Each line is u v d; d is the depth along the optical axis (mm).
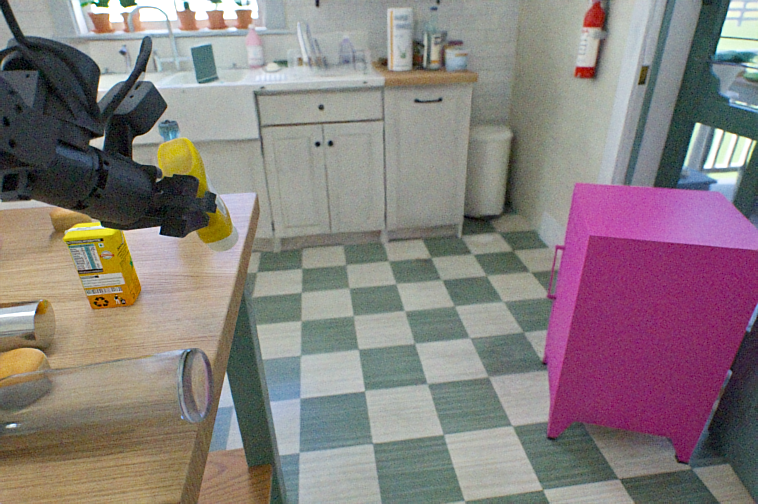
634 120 1897
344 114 2322
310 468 1428
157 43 2569
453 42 2394
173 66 2631
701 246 1109
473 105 2986
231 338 609
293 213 2532
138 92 426
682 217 1242
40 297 637
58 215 802
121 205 411
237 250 745
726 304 1158
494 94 2971
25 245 776
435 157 2492
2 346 511
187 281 666
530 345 1905
